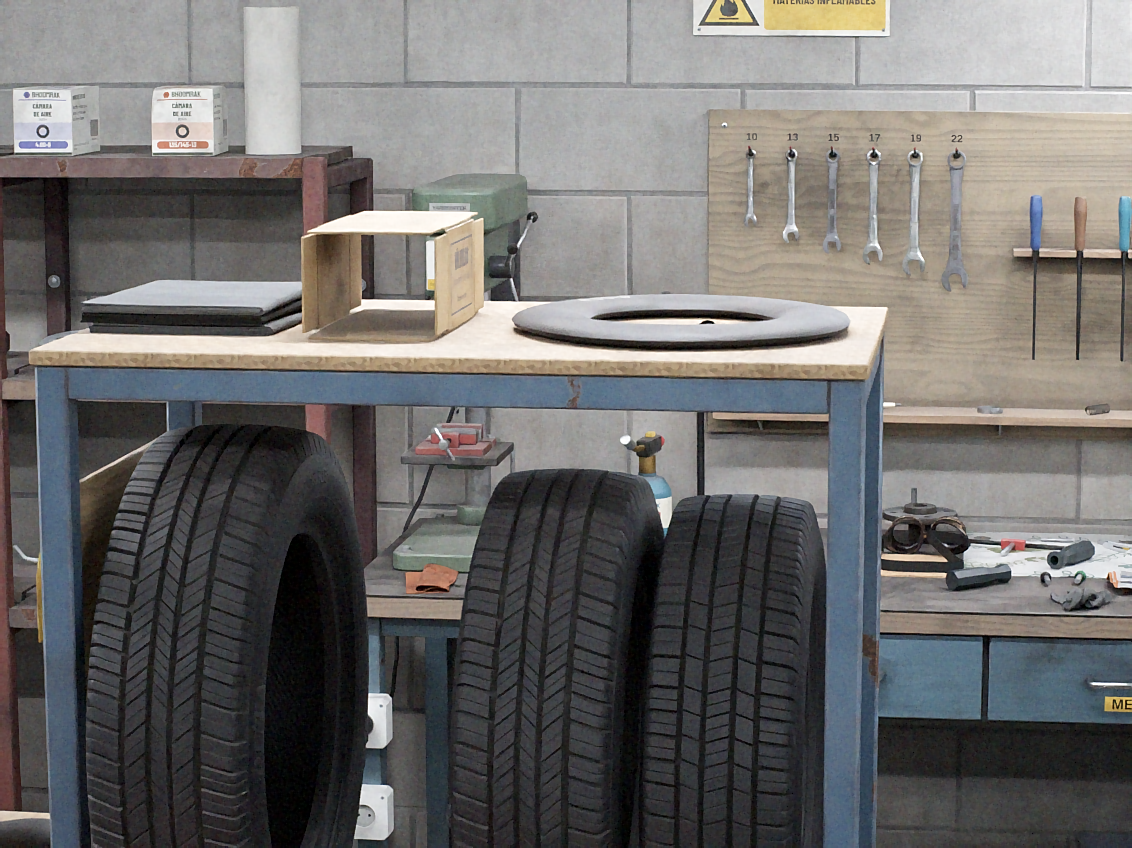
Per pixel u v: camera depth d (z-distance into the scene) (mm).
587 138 5281
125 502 2973
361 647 3372
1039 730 5311
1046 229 5153
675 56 5235
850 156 5189
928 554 5056
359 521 5399
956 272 5157
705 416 5321
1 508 5113
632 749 3369
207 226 5415
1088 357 5174
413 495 5428
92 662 2881
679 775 2821
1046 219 5151
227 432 3090
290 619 3446
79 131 5069
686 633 2863
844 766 2811
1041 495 5245
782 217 5224
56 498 2897
